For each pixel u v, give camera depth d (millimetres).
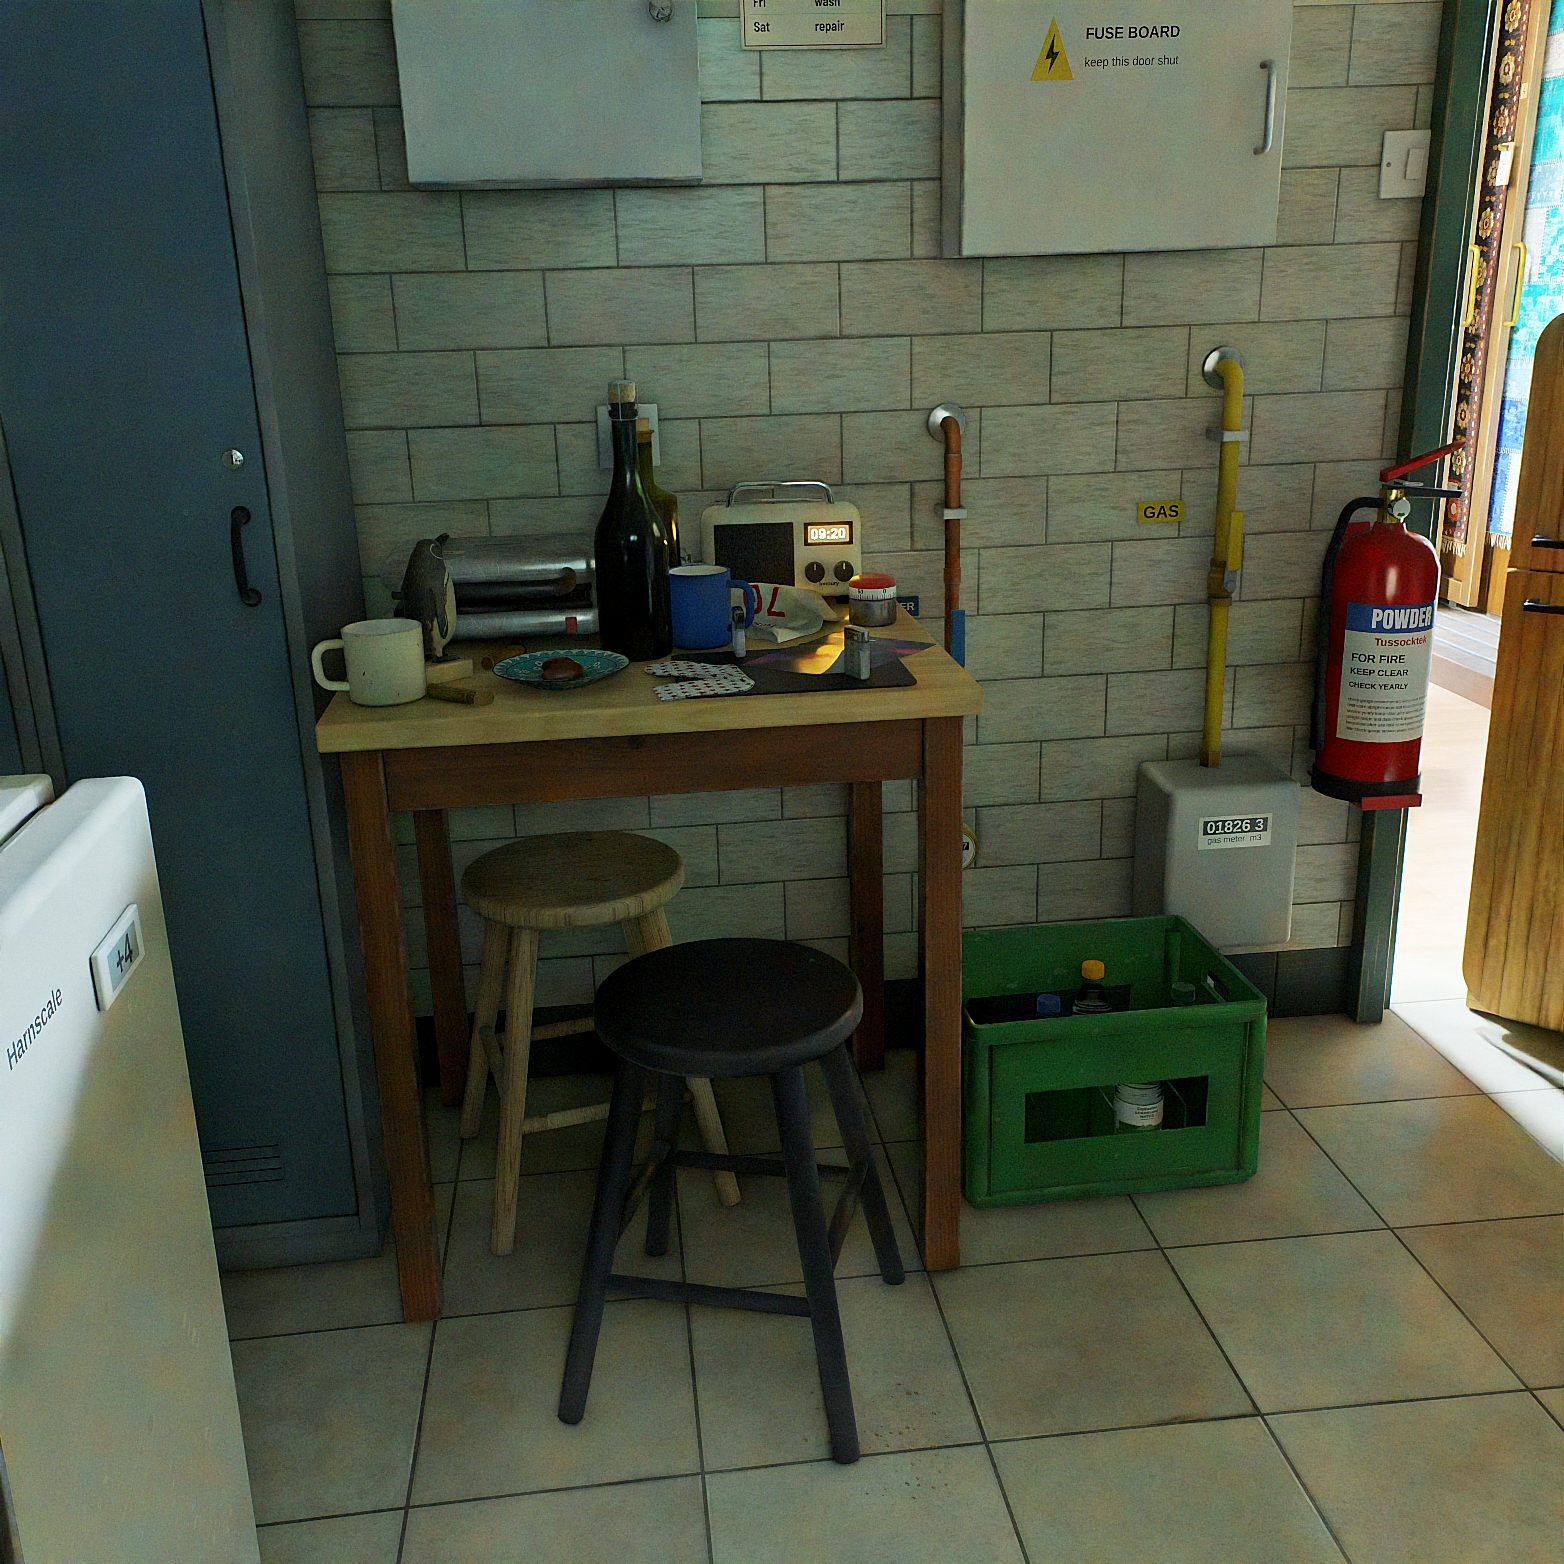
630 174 1918
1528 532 2288
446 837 2230
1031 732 2359
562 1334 1838
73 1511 932
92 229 1596
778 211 2095
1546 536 2266
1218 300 2199
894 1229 2019
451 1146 2247
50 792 1134
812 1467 1623
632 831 2332
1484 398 4838
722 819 2343
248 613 1727
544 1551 1529
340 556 2005
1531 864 2401
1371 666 2218
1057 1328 1824
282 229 1770
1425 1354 1769
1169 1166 2076
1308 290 2210
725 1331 1834
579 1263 1969
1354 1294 1872
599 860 2077
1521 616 2323
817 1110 2312
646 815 2327
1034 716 2352
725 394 2157
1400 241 2205
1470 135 2131
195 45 1558
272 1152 1922
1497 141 4716
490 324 2095
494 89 1873
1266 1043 2475
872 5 2030
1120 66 1967
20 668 1716
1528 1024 2517
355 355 2087
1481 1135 2203
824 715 1683
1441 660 4493
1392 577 2174
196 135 1581
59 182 1580
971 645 2307
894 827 2379
